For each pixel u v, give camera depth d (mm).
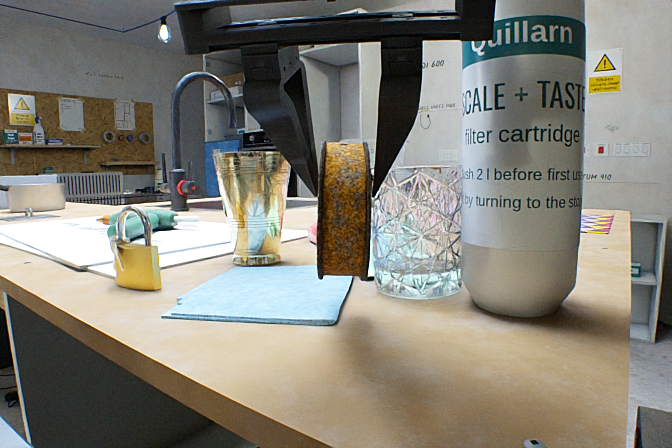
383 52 187
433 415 168
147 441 647
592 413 163
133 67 4009
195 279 397
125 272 364
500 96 259
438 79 3119
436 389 189
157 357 225
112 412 598
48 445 525
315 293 323
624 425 153
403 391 189
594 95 2512
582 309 290
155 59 4192
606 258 455
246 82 203
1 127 3125
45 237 623
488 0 169
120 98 3931
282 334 260
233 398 184
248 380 201
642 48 2323
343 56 3278
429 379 199
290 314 286
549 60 246
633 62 2361
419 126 3258
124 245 363
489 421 162
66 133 3537
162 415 669
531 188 257
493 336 249
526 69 249
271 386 195
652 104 2330
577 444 144
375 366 215
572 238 266
